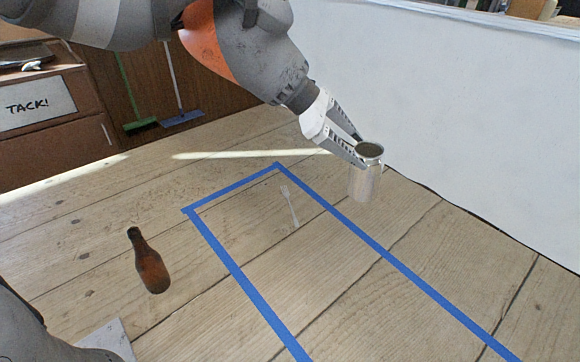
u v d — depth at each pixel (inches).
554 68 26.71
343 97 47.75
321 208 38.57
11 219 35.94
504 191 34.43
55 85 60.60
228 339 25.89
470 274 31.46
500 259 33.03
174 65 96.18
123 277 30.28
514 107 30.16
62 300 28.27
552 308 28.75
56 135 64.43
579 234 30.21
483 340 26.30
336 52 45.09
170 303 28.28
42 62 60.94
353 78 44.60
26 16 10.23
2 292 13.01
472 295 29.61
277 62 16.75
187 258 32.21
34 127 61.66
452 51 32.39
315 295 29.24
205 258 32.27
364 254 33.14
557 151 28.91
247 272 31.05
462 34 31.02
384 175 44.20
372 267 31.86
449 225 36.78
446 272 31.59
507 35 28.30
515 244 34.71
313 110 18.41
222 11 14.97
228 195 40.08
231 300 28.65
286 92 17.68
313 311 27.99
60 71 59.24
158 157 46.44
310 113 18.39
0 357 11.50
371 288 29.95
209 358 24.71
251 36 15.42
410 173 43.17
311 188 41.57
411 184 42.73
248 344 25.62
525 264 32.59
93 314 27.31
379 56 39.57
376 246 34.02
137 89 92.13
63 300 28.27
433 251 33.67
